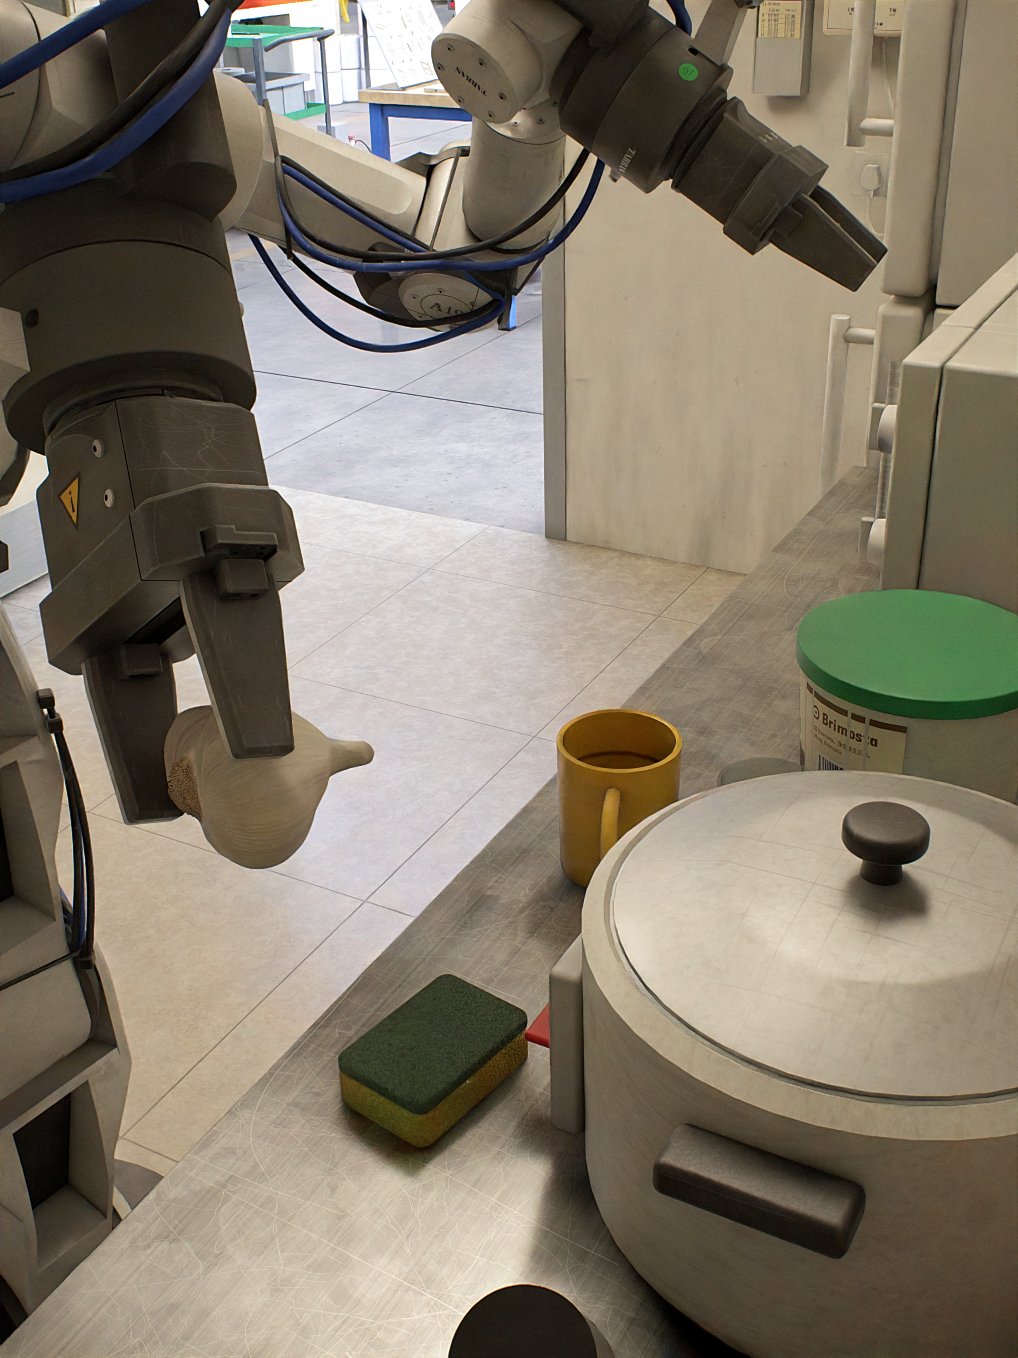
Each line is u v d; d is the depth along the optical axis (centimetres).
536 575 368.2
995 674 101.7
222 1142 83.0
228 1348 71.5
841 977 63.5
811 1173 60.0
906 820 67.8
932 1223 60.9
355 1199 79.3
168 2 52.8
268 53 1070.5
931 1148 59.0
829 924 66.3
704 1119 62.7
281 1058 88.7
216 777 49.0
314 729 52.1
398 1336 71.8
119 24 52.8
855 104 163.6
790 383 340.5
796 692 125.8
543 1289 64.1
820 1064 61.0
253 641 49.3
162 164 51.2
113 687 54.7
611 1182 71.1
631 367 357.6
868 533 127.8
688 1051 62.8
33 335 51.5
